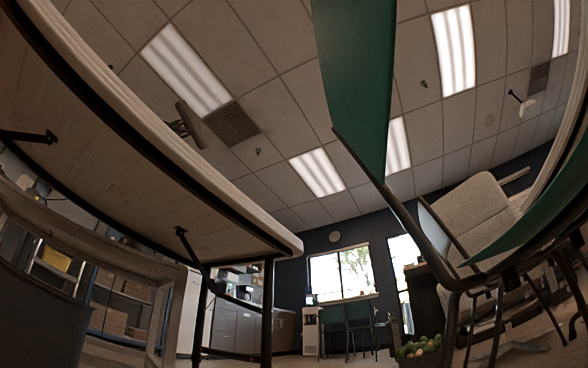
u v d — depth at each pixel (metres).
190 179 0.481
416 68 2.219
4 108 0.292
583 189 0.069
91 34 1.789
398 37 1.974
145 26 1.864
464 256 0.488
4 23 0.144
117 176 0.493
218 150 3.282
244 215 0.584
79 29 1.696
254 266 4.061
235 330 2.569
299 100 2.646
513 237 0.152
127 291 1.735
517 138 2.838
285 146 3.215
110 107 0.337
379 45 0.191
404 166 3.491
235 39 2.078
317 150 3.261
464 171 3.574
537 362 0.253
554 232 0.101
